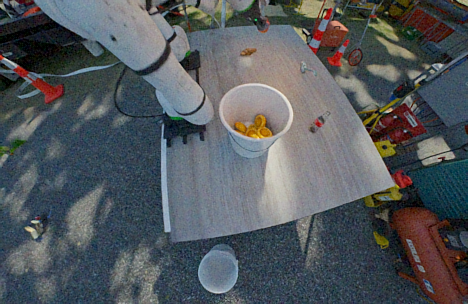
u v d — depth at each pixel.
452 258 0.730
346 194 0.631
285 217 0.601
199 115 0.494
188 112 0.451
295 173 0.678
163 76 0.288
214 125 0.781
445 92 1.052
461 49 2.411
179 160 0.706
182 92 0.367
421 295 0.927
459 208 0.870
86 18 0.141
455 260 0.737
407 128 1.220
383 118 1.425
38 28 1.734
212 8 0.663
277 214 0.608
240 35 1.171
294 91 0.884
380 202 1.329
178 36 0.720
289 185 0.657
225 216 0.607
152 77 0.278
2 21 1.527
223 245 1.207
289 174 0.677
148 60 0.234
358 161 0.697
